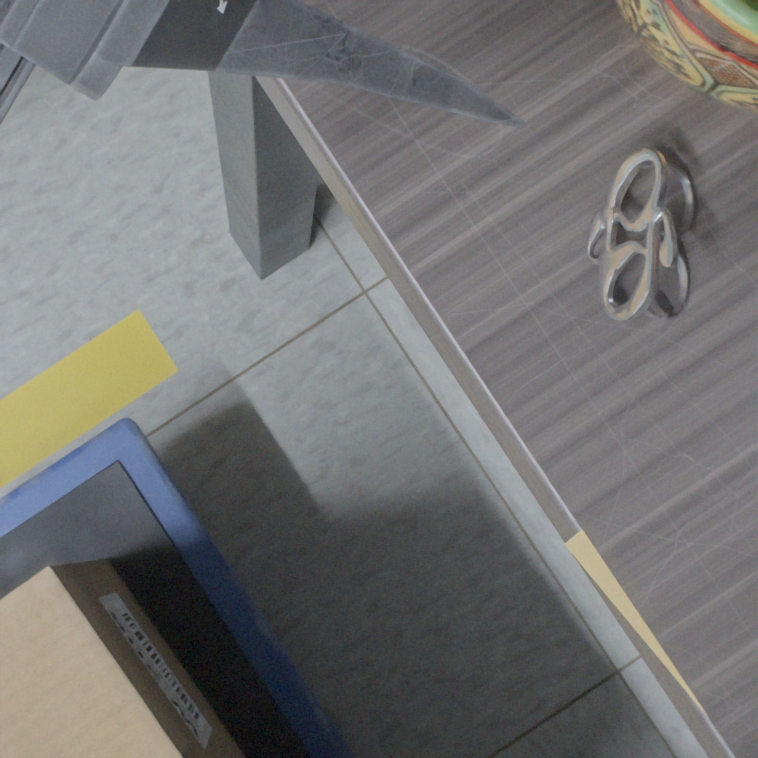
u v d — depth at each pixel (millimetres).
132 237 1381
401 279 482
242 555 1367
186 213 1382
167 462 1371
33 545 1199
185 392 1374
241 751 1180
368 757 1359
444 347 484
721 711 468
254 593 1366
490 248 475
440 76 356
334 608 1365
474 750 1360
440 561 1368
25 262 1379
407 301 496
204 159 1384
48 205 1382
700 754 1360
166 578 1198
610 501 471
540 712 1361
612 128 476
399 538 1368
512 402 472
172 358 1376
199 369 1375
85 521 1200
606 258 468
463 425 1374
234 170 1068
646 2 422
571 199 475
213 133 1386
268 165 974
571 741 1360
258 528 1368
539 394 472
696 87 443
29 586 886
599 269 470
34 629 885
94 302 1378
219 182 1384
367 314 1378
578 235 475
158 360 1375
